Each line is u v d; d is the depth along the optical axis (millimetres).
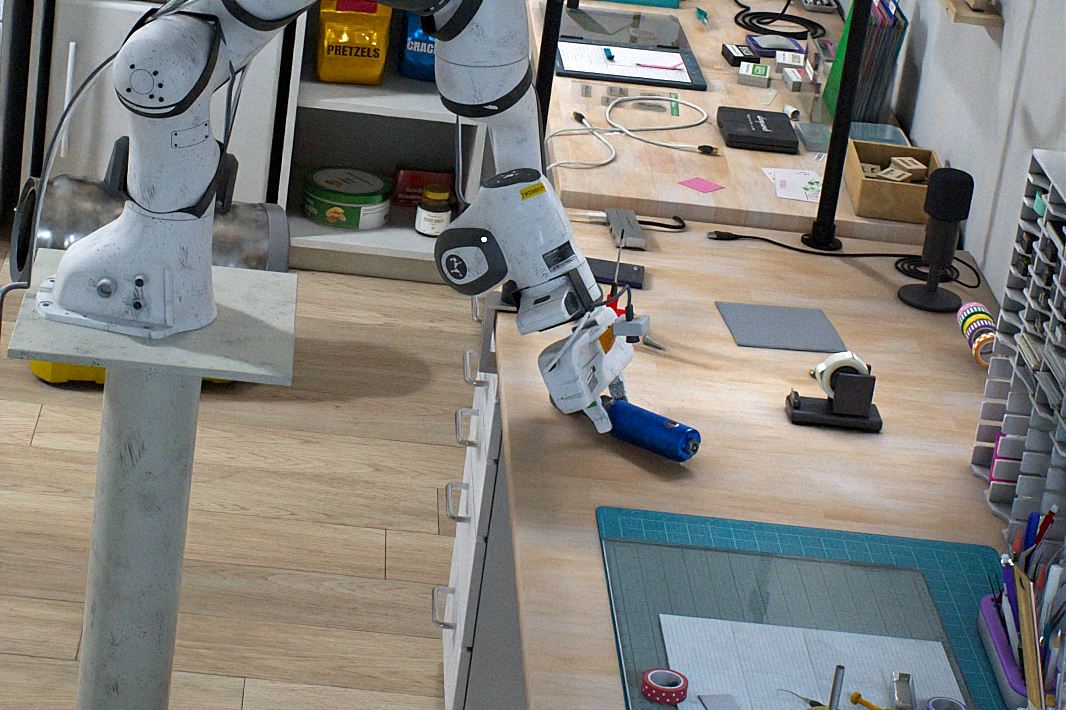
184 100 3279
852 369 3430
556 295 3268
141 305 3408
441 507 4815
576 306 3271
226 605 4395
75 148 5677
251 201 5713
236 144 5674
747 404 3479
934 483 3317
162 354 3348
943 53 4438
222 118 5657
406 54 5858
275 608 4404
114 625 3555
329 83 5785
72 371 5091
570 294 3269
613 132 4434
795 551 3093
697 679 2781
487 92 3245
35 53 5618
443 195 5826
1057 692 2699
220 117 5656
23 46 5911
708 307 3780
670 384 3511
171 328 3405
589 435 3334
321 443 5008
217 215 5119
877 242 4110
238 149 5678
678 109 4590
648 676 2745
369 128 6147
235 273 3625
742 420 3429
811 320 3772
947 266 4035
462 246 3321
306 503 4770
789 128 4486
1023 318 3208
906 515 3223
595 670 2792
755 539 3110
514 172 3325
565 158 4283
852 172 4260
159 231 3389
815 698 2772
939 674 2849
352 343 5461
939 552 3133
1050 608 2822
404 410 5186
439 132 6150
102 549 3536
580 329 3232
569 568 2998
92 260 3408
